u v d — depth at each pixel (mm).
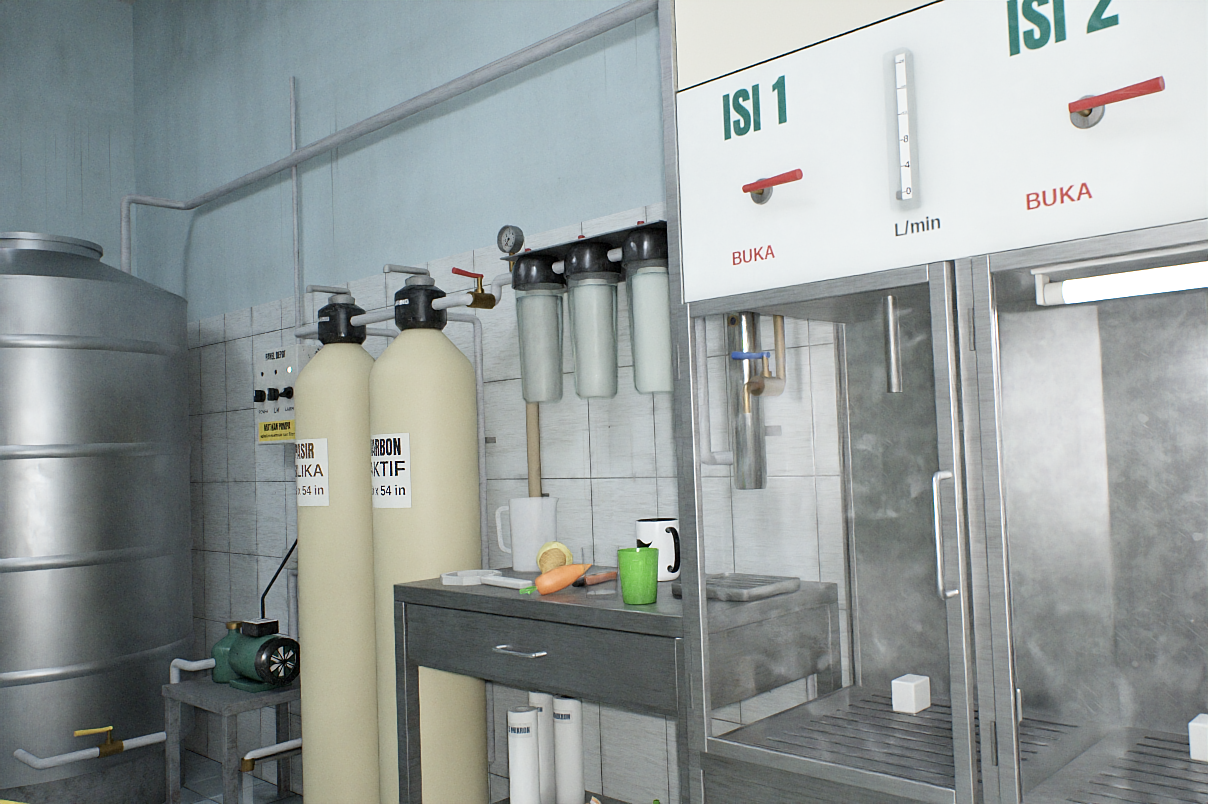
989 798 1183
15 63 3838
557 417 2412
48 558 2894
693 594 1466
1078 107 1091
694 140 1498
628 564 1708
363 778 2513
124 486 3062
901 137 1244
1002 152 1182
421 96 2710
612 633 1688
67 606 2918
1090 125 1112
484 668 1916
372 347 2951
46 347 2924
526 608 1826
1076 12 1126
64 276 2969
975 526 1197
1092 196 1113
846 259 1322
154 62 4018
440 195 2732
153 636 3129
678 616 1583
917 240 1254
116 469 3042
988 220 1193
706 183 1482
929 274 1220
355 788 2505
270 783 3338
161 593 3173
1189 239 1027
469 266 2645
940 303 1210
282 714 3201
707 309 1452
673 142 1521
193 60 3777
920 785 1223
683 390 1481
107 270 3188
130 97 4146
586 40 2353
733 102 1450
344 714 2509
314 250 3176
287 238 3292
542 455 2447
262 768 3381
